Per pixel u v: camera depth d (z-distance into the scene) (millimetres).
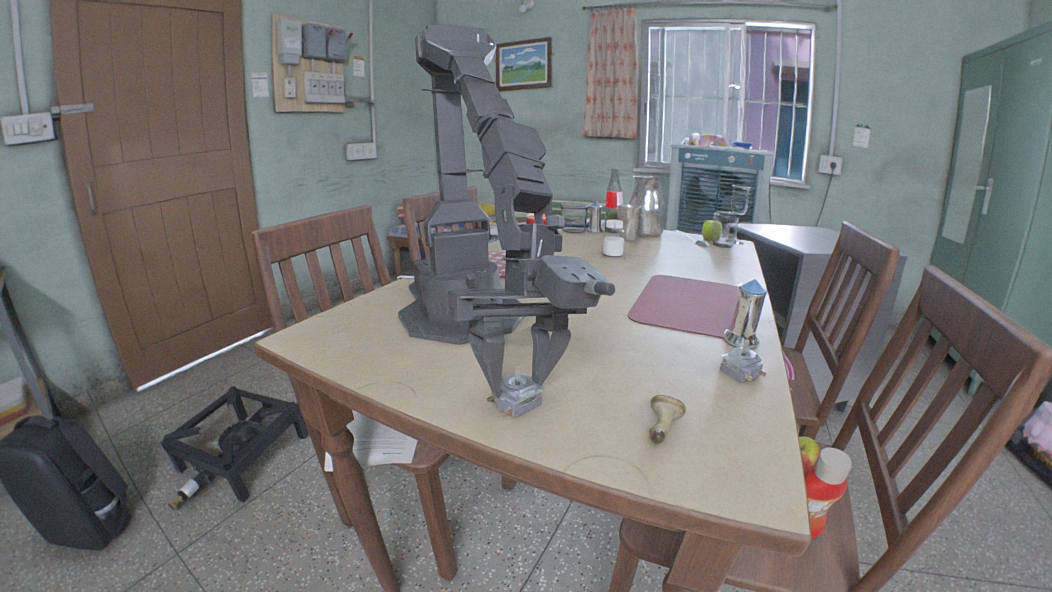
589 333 606
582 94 2827
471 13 2972
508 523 1090
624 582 620
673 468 337
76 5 967
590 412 423
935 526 326
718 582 347
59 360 1217
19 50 845
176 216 1666
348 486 670
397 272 3272
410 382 476
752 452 347
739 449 353
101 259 1343
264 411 1291
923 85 1739
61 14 928
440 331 591
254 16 1784
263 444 1170
